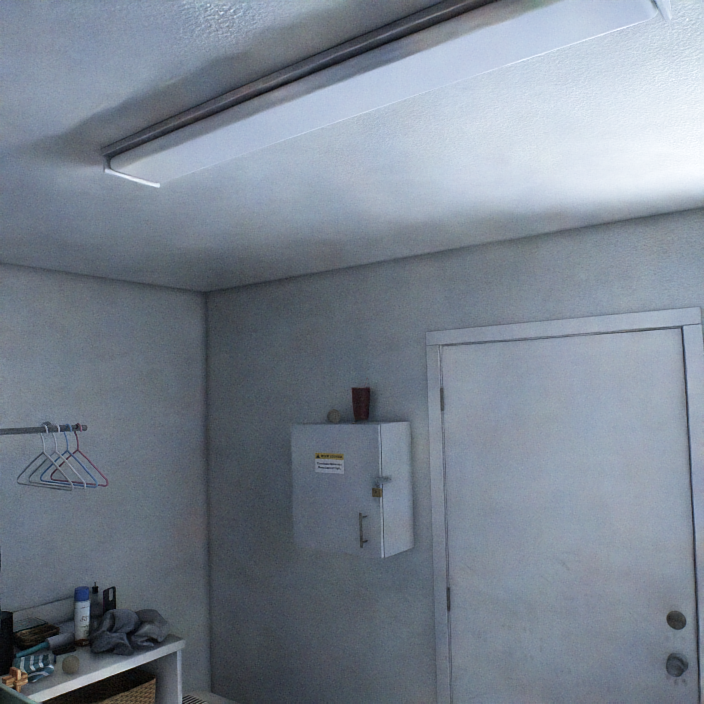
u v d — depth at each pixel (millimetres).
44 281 2838
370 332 2908
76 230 2230
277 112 1234
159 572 3207
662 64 1181
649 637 2157
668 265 2186
